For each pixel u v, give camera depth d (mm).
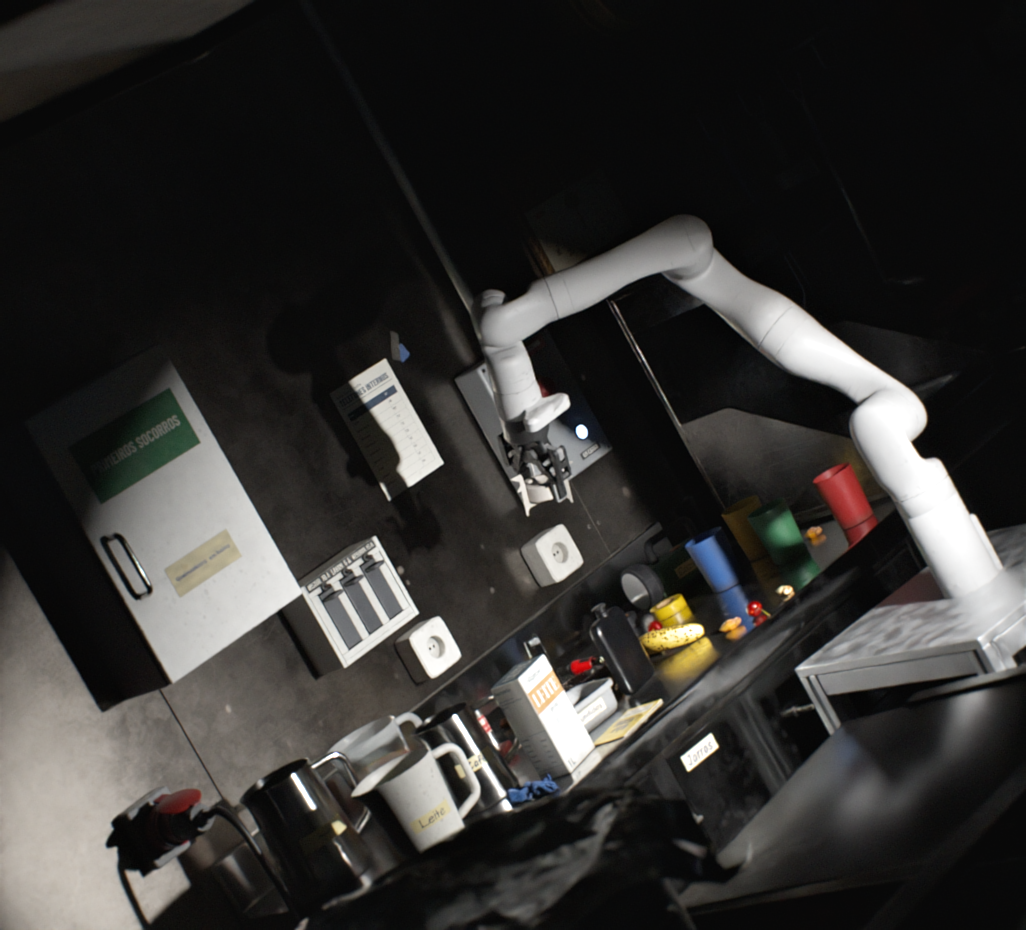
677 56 5348
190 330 4424
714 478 4933
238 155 4579
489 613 4682
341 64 4721
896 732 3151
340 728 4418
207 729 4254
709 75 5391
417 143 4846
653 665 4371
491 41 5028
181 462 4175
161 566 4104
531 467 4384
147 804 4109
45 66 2710
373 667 4492
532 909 2071
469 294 4777
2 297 4211
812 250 5461
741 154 5396
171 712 4220
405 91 4860
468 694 4578
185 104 4534
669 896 2139
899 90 5770
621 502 4949
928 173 5763
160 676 4076
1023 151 5988
